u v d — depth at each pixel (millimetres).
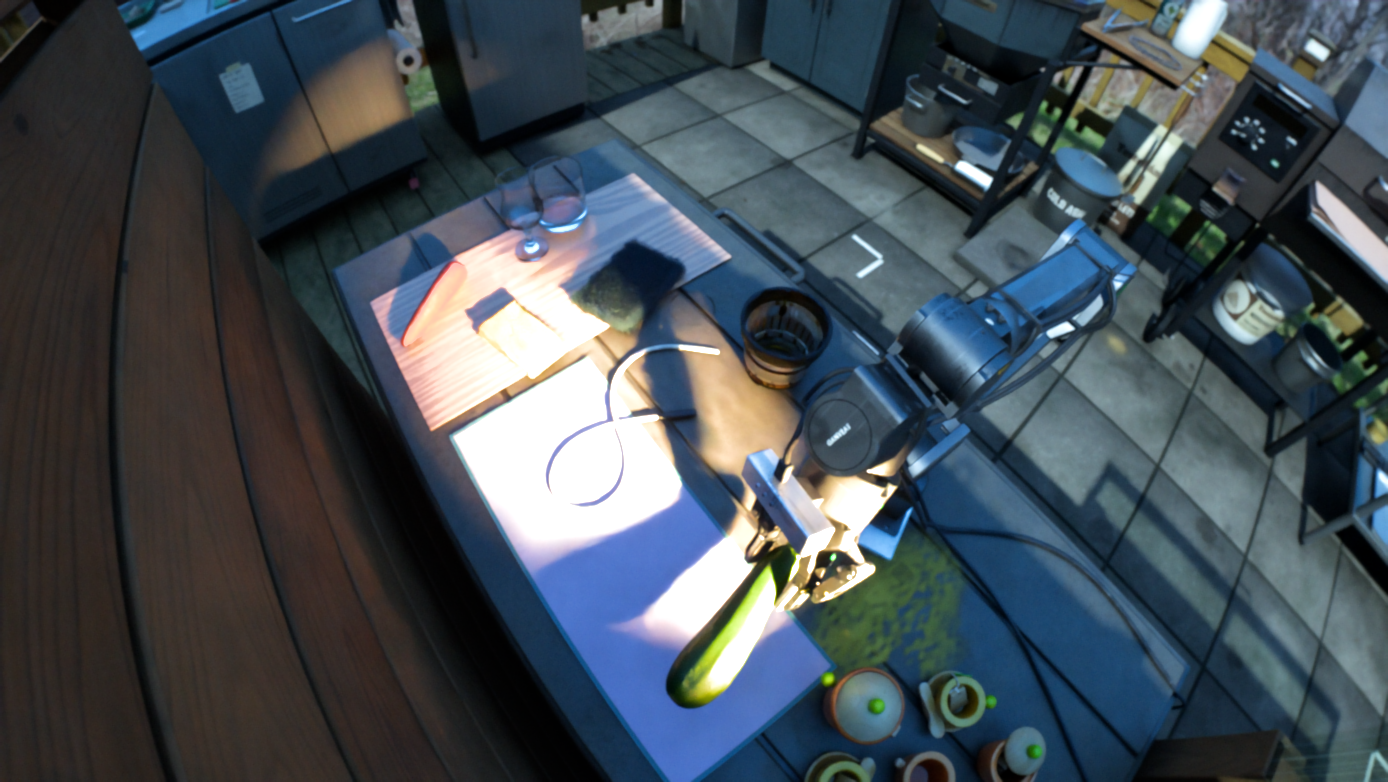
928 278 1734
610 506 614
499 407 684
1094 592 553
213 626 210
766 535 502
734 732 475
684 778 447
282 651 259
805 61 2289
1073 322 473
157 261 343
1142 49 1125
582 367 725
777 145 2148
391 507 745
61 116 239
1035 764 401
